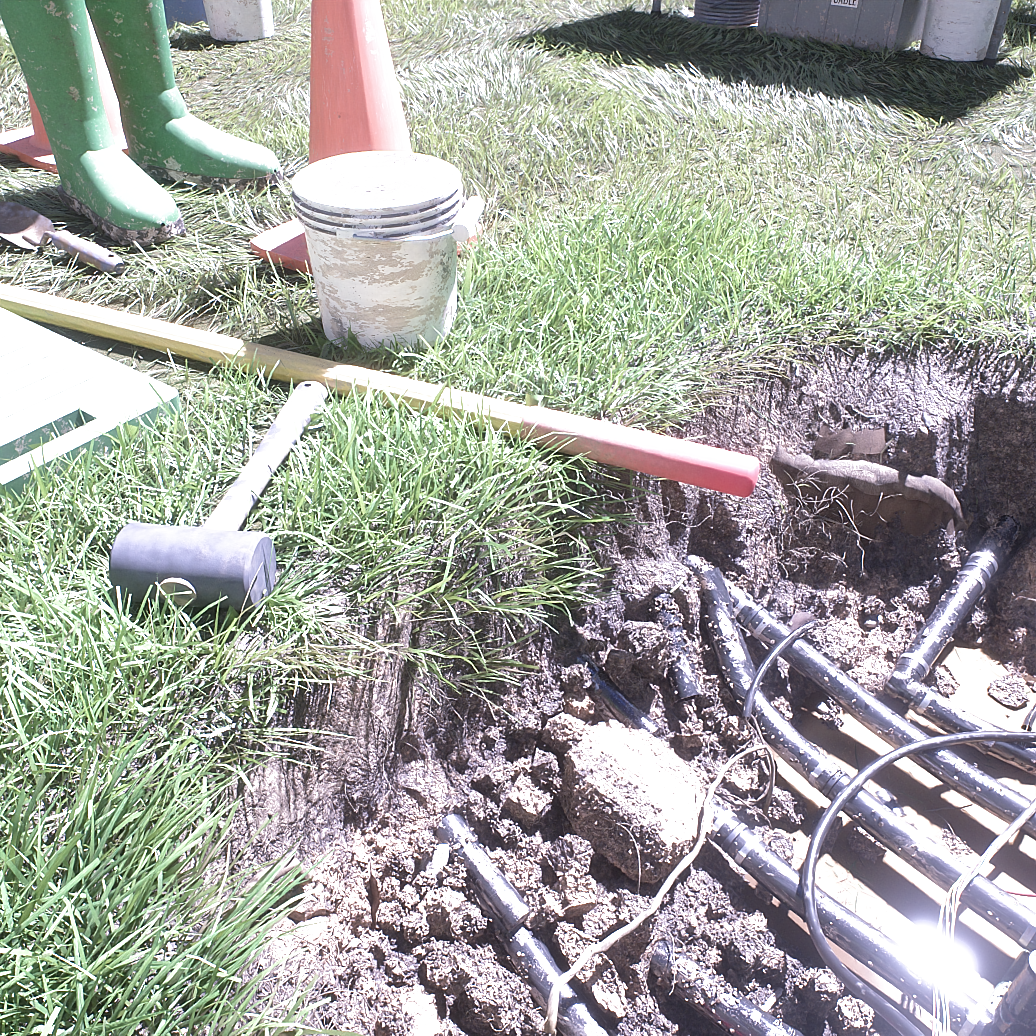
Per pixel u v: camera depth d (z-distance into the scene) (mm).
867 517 1159
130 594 735
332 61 1217
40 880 575
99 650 731
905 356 1186
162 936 542
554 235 1377
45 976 522
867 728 1033
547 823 904
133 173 1435
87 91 1410
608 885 859
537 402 1005
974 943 874
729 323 1211
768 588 1129
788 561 1173
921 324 1221
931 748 978
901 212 1443
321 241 1068
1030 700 1105
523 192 1501
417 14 2816
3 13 1334
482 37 2571
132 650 679
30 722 697
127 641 721
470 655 895
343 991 733
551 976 778
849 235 1455
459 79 2137
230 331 1196
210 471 932
